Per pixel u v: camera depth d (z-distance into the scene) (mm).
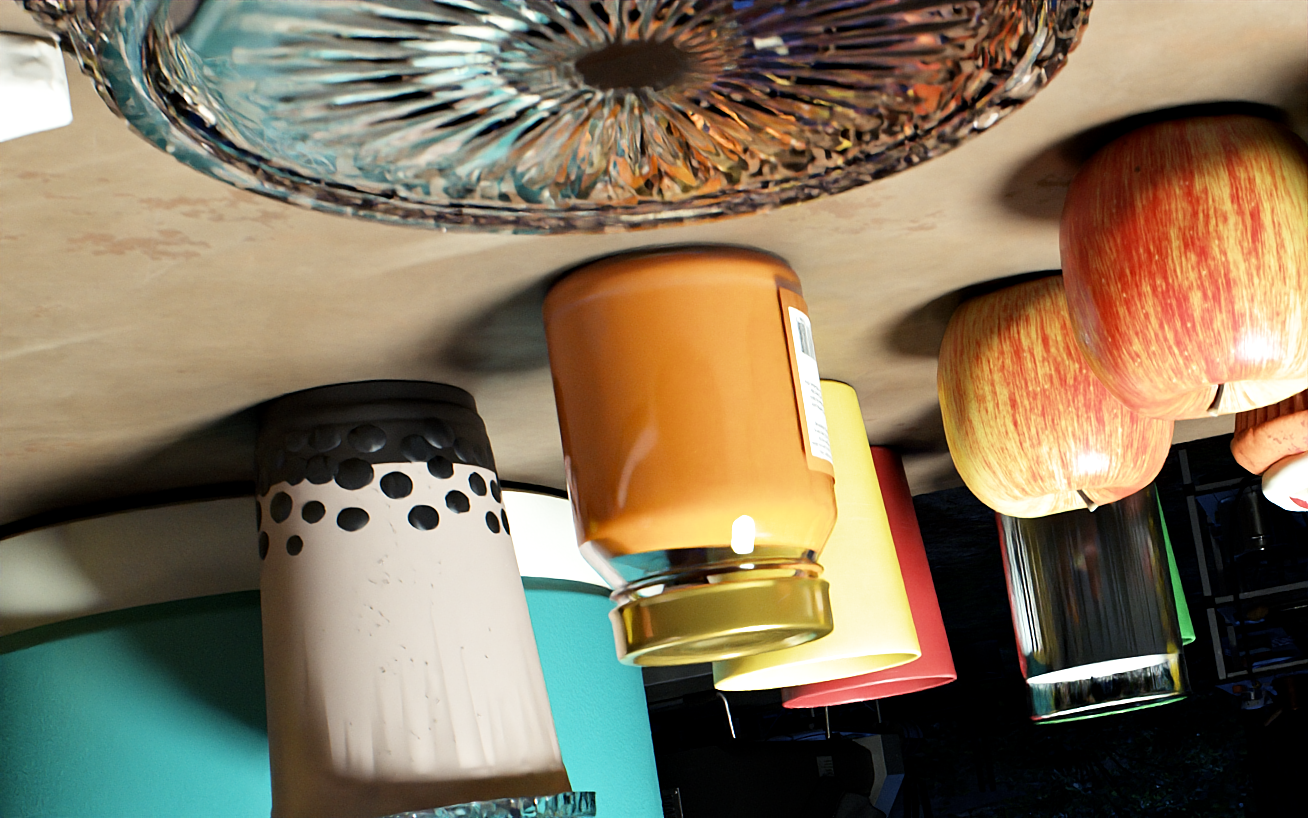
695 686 2923
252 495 663
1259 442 676
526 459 703
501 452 686
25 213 407
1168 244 453
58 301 461
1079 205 469
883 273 553
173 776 642
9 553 661
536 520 734
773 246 513
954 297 590
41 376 514
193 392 552
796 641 538
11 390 522
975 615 8776
